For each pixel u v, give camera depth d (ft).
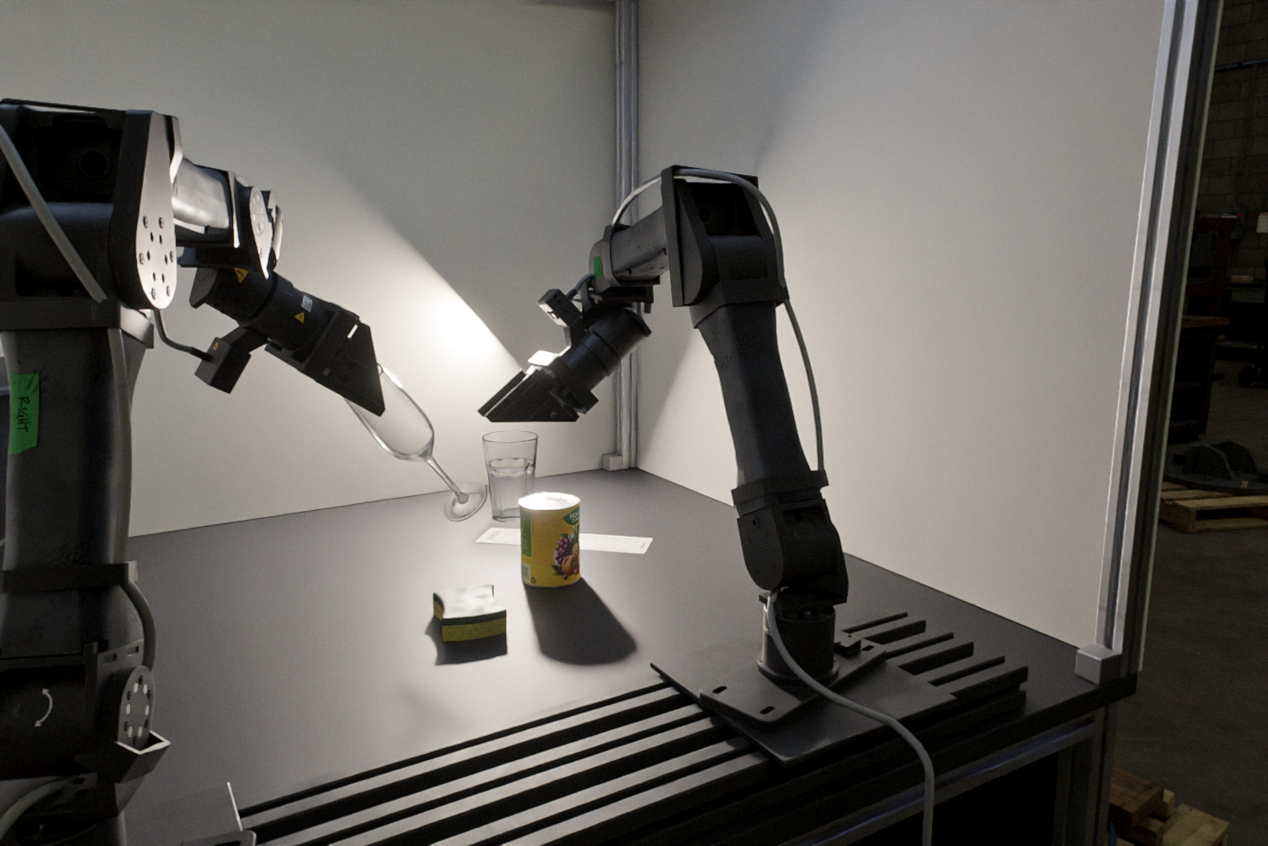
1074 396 3.097
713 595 3.620
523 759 2.248
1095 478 3.062
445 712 2.730
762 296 2.667
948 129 3.428
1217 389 27.287
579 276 5.330
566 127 5.136
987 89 3.272
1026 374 3.244
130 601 1.763
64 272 1.708
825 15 3.913
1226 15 34.405
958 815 5.810
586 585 3.722
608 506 4.822
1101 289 2.982
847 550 4.109
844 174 3.902
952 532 3.593
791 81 4.129
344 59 4.476
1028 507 3.290
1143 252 2.758
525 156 5.037
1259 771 7.805
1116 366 2.964
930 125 3.497
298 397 4.620
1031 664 3.053
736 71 4.454
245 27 4.237
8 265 1.685
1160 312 2.736
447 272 4.914
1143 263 2.762
